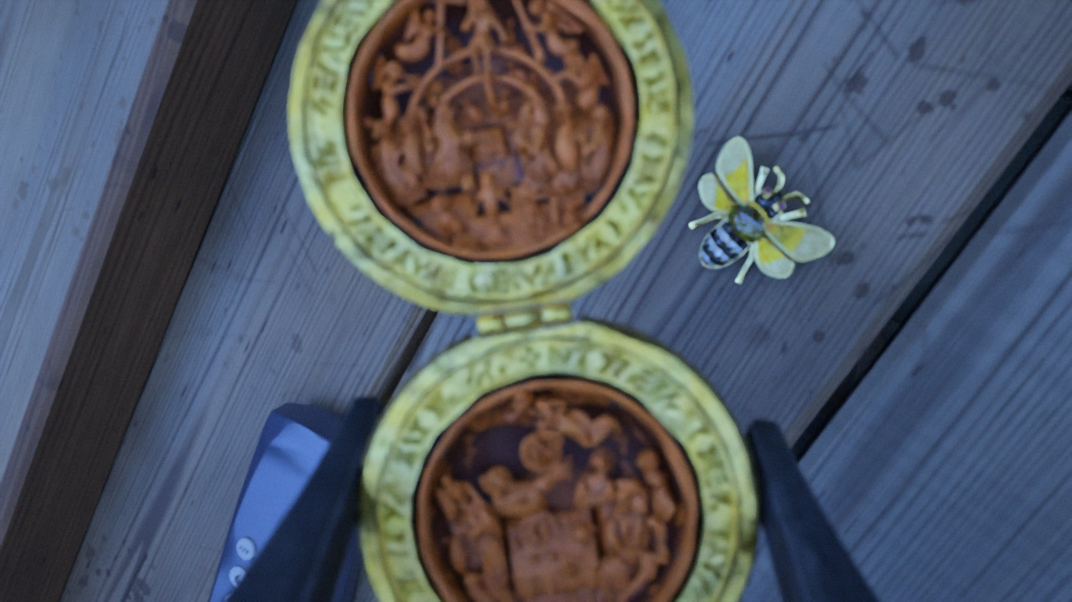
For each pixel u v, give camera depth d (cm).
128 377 28.6
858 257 18.3
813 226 18.0
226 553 25.3
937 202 17.5
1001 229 16.9
